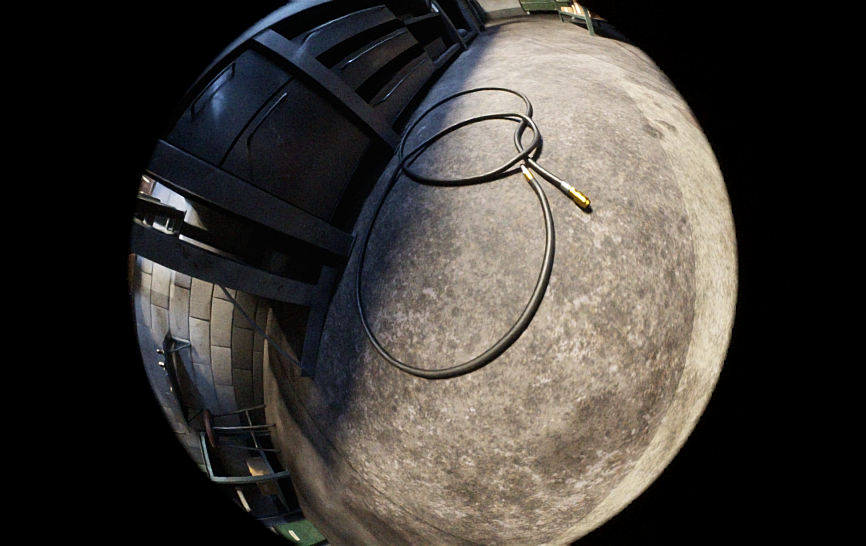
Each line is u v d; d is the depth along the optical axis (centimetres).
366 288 51.6
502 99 45.8
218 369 67.6
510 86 45.9
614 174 24.3
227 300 81.3
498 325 31.7
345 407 45.0
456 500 21.3
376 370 42.6
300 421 58.5
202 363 55.0
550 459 17.9
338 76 35.7
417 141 60.5
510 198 36.5
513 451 22.1
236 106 15.9
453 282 38.5
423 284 42.1
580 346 23.2
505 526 11.9
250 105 19.4
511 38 63.4
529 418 23.5
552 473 16.0
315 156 43.2
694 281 10.4
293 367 68.6
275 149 32.2
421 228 46.8
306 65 23.5
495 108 46.1
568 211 29.4
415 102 76.6
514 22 87.9
